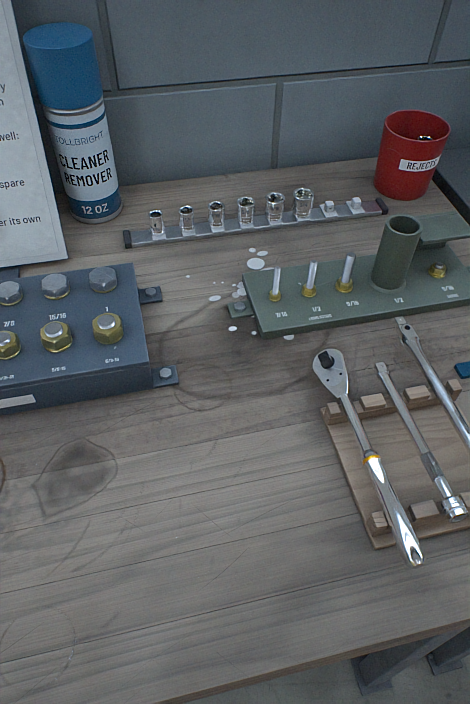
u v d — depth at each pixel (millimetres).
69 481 435
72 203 637
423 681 1124
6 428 466
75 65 513
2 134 537
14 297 499
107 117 642
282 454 454
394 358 524
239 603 377
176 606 375
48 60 504
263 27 605
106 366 458
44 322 490
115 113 641
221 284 587
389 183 683
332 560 397
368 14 621
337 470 445
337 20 618
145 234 632
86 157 584
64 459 447
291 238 641
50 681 345
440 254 608
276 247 630
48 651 356
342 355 481
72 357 464
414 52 668
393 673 1007
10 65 517
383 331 547
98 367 457
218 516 418
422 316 561
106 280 510
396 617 373
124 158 687
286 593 382
